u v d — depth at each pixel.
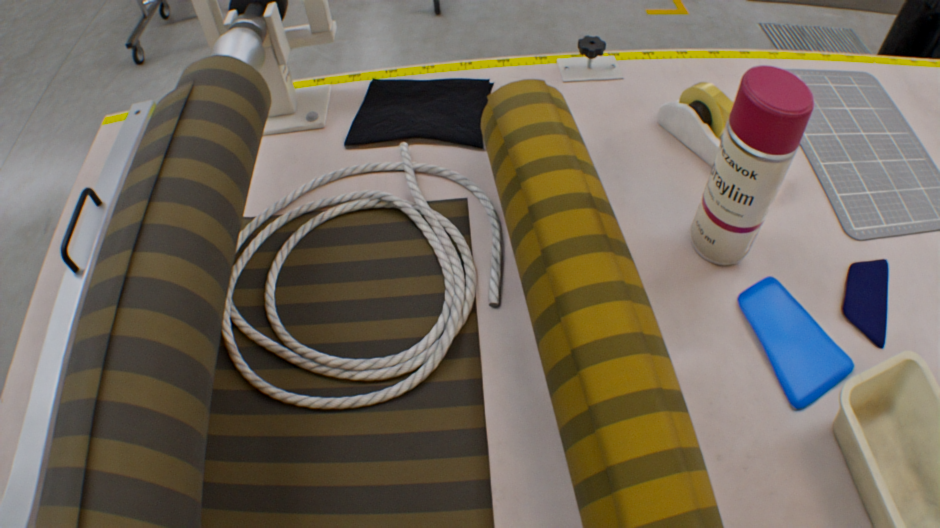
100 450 0.277
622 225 0.592
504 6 2.464
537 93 0.570
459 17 2.428
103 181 0.656
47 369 0.495
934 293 0.510
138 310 0.336
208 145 0.435
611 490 0.350
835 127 0.663
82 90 2.405
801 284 0.534
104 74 2.461
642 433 0.364
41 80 2.542
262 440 0.473
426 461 0.459
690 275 0.551
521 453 0.460
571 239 0.462
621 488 0.348
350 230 0.607
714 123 0.618
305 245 0.597
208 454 0.461
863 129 0.660
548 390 0.444
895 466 0.407
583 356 0.407
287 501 0.440
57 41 2.794
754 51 0.765
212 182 0.421
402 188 0.639
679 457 0.355
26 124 2.308
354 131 0.687
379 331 0.534
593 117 0.690
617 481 0.351
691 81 0.726
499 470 0.452
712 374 0.488
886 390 0.439
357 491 0.445
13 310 1.643
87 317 0.338
